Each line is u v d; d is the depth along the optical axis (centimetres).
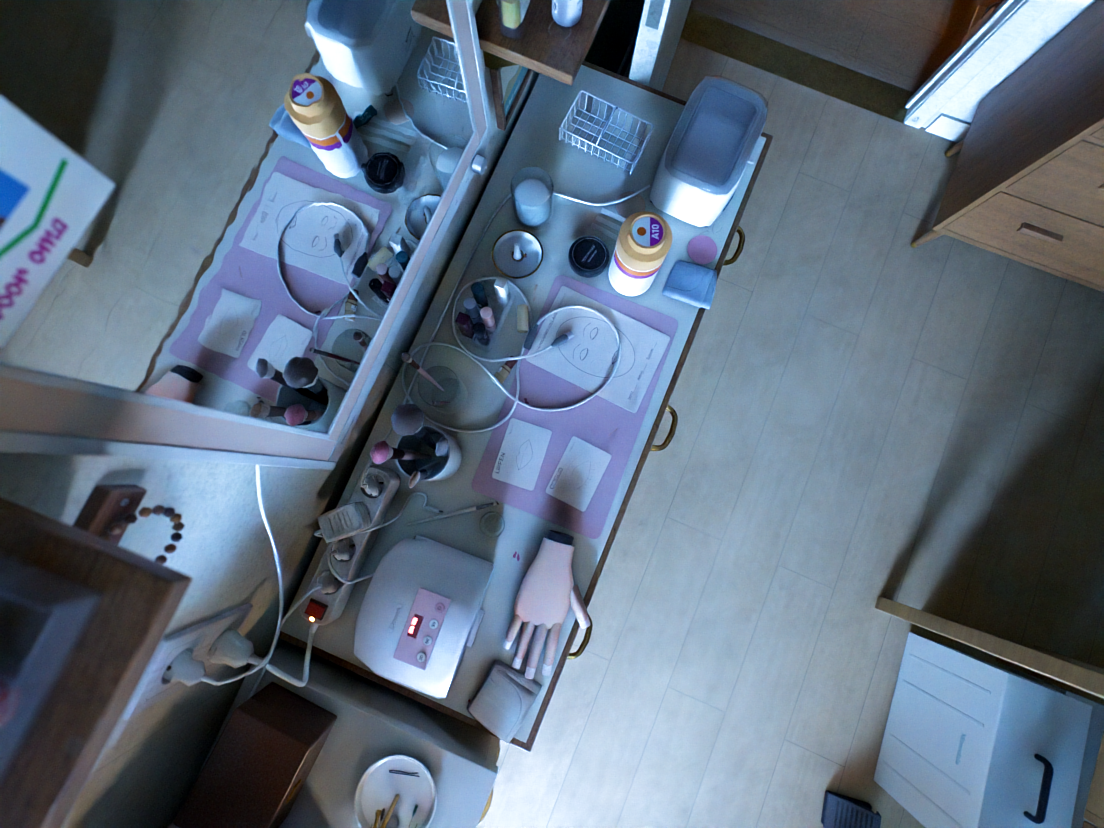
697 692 149.7
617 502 81.0
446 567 73.2
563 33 62.1
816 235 167.6
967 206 140.0
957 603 153.7
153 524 44.5
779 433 159.4
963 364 162.8
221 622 61.1
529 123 88.8
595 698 149.2
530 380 83.0
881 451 159.1
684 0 115.9
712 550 154.8
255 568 65.6
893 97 173.5
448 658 69.6
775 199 169.0
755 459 158.3
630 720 148.6
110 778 54.6
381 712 75.4
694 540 155.1
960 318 164.6
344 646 77.8
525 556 79.8
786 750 148.1
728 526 155.7
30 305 25.1
